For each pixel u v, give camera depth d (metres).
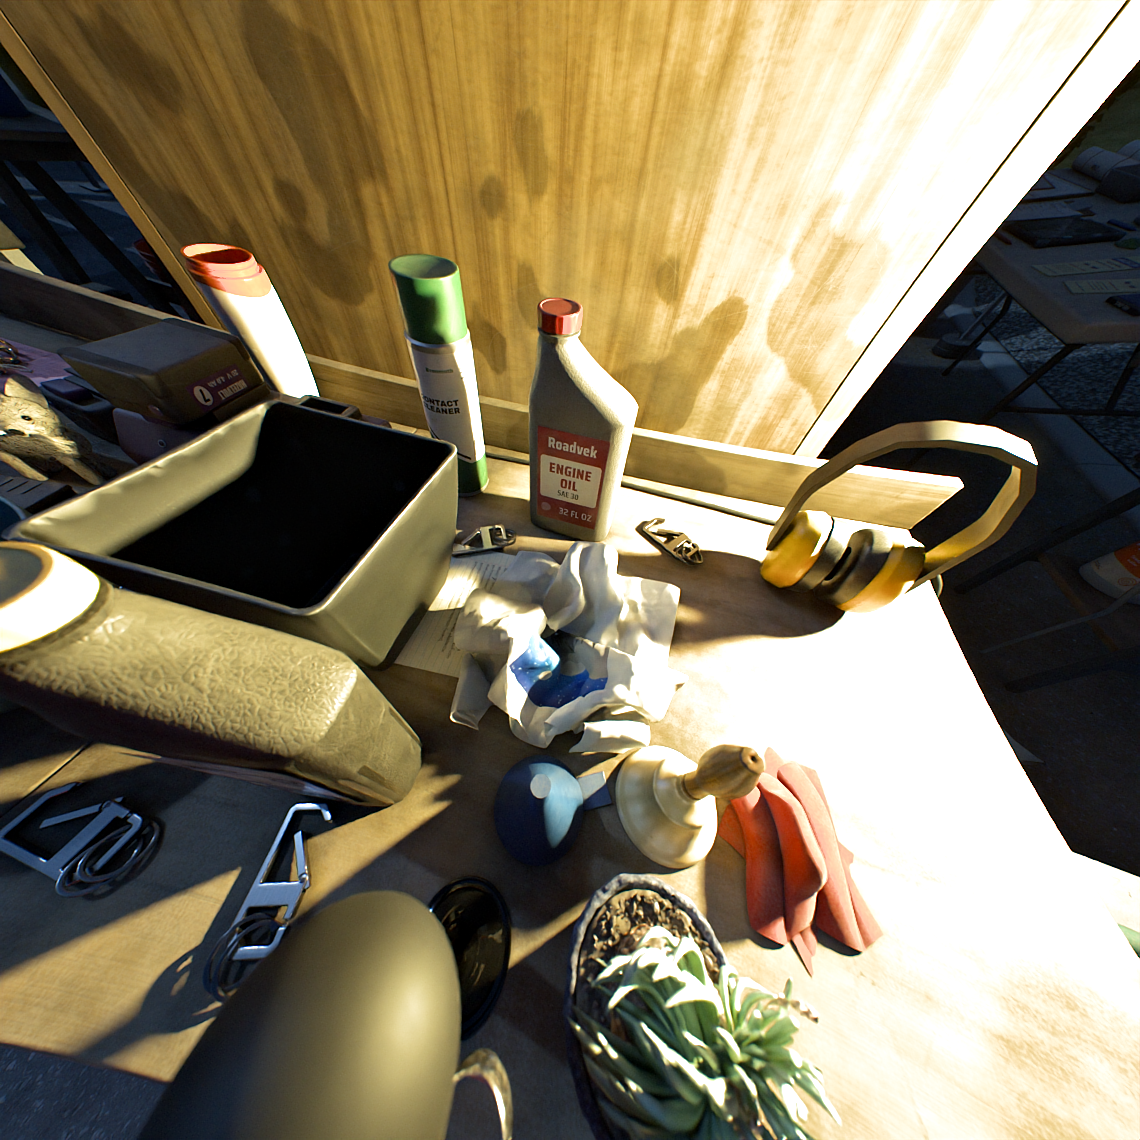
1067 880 0.318
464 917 0.262
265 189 0.658
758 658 0.406
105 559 0.241
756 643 0.417
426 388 0.423
